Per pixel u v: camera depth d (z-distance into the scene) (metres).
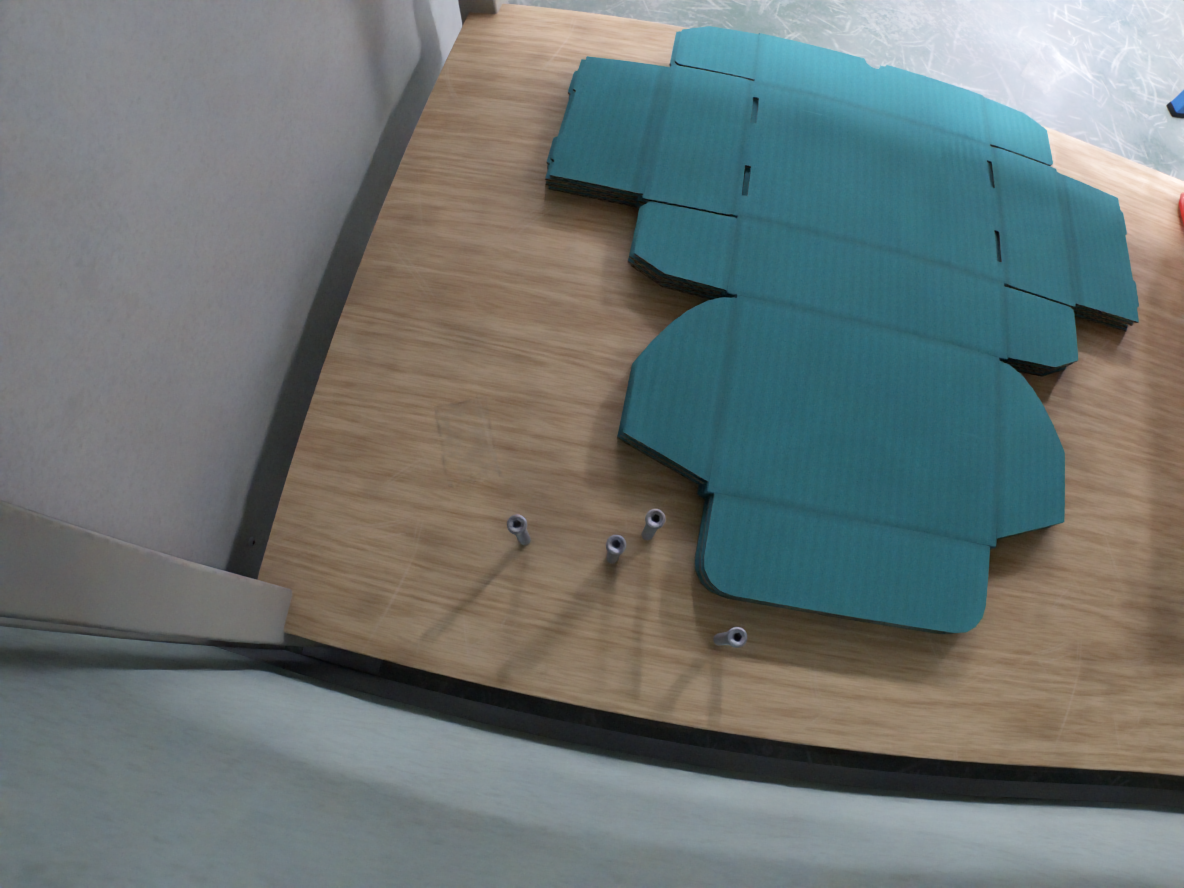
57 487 0.312
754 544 0.452
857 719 0.438
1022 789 0.530
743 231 0.521
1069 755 0.426
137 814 0.135
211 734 0.236
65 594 0.232
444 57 0.733
